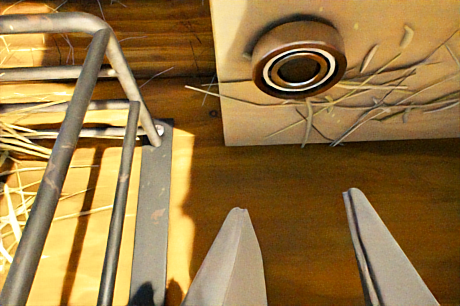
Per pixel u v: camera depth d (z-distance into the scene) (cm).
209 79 35.2
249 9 18.2
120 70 22.2
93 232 29.1
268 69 20.2
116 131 29.2
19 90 35.2
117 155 31.9
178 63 36.1
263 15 18.6
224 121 28.0
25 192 30.1
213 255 5.7
